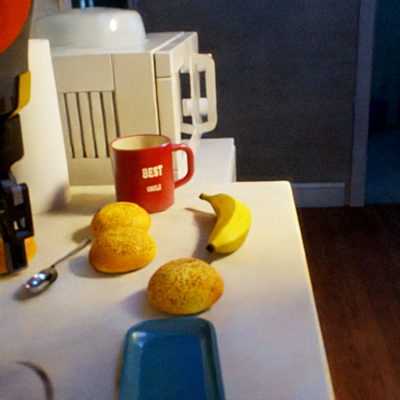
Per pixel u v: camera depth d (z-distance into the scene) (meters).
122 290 0.554
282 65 2.889
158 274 0.516
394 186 3.391
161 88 0.863
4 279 0.590
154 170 0.722
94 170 0.923
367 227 2.838
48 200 0.770
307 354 0.440
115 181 0.744
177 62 0.909
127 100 0.875
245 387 0.408
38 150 0.743
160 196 0.739
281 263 0.590
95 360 0.448
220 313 0.504
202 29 2.859
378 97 4.841
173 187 0.761
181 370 0.421
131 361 0.428
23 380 0.429
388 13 4.585
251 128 3.026
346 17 2.775
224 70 2.925
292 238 0.648
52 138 0.756
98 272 0.593
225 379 0.417
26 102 0.566
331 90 2.913
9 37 0.510
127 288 0.557
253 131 3.031
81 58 0.857
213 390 0.393
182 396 0.393
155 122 0.884
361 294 2.224
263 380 0.414
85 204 0.795
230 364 0.434
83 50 0.917
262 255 0.610
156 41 1.017
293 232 0.664
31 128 0.729
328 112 2.956
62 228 0.715
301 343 0.455
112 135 0.898
